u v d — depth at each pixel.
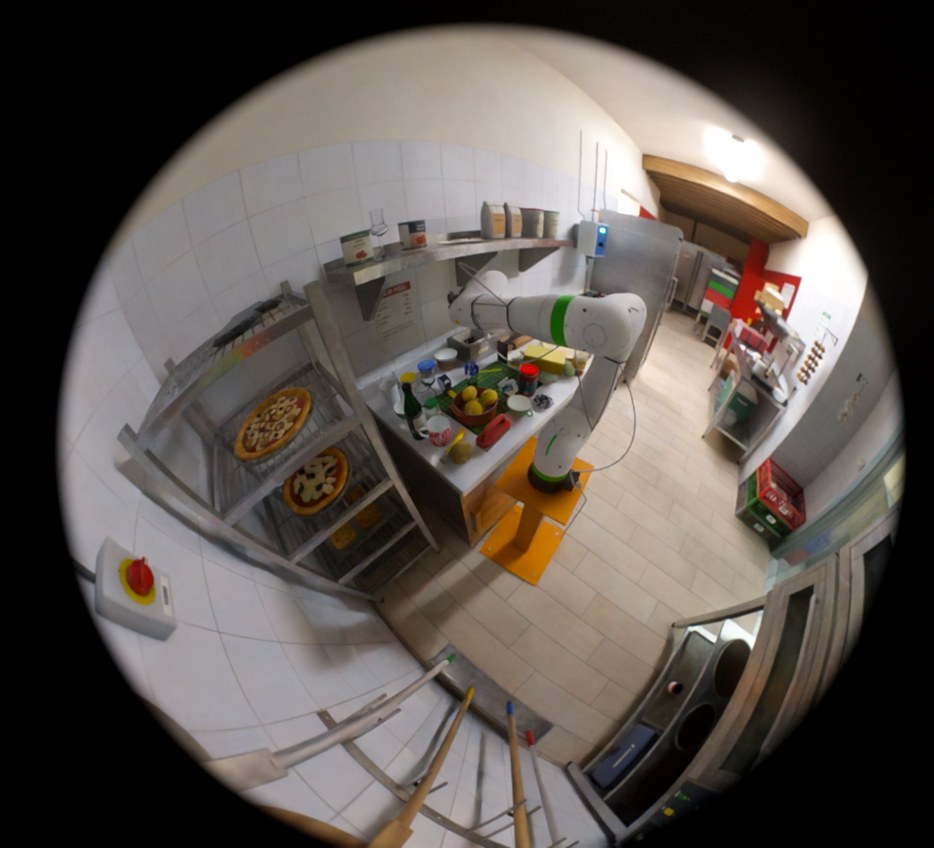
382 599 1.288
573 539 1.541
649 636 1.054
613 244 1.681
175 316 0.315
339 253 0.659
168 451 0.338
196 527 0.346
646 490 1.730
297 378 0.796
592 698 0.867
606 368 0.648
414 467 1.165
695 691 0.470
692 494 1.659
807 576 0.280
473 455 0.905
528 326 0.534
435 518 1.680
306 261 0.590
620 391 2.516
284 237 0.475
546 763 0.588
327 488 0.790
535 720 0.764
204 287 0.357
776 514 1.076
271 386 0.746
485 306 0.605
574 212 1.346
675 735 0.349
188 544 0.285
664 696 0.654
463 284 1.119
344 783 0.116
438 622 1.238
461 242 0.770
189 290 0.316
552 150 0.828
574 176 1.083
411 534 1.396
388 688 0.602
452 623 1.235
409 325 1.090
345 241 0.542
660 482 1.764
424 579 1.410
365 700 0.443
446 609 1.292
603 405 0.747
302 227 0.496
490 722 0.831
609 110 0.595
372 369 1.082
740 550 1.260
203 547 0.336
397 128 0.396
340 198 0.511
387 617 1.244
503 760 0.498
